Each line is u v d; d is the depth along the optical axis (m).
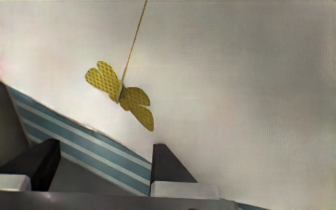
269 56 0.259
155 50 0.311
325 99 0.254
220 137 0.323
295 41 0.244
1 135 0.533
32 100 0.458
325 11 0.225
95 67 0.362
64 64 0.386
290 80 0.260
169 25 0.291
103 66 0.353
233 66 0.279
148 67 0.326
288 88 0.264
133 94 0.351
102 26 0.329
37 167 0.208
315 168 0.286
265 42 0.255
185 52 0.296
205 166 0.351
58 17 0.354
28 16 0.377
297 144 0.284
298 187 0.304
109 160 0.436
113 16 0.317
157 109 0.347
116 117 0.385
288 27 0.242
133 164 0.415
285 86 0.264
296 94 0.263
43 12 0.362
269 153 0.303
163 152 0.229
